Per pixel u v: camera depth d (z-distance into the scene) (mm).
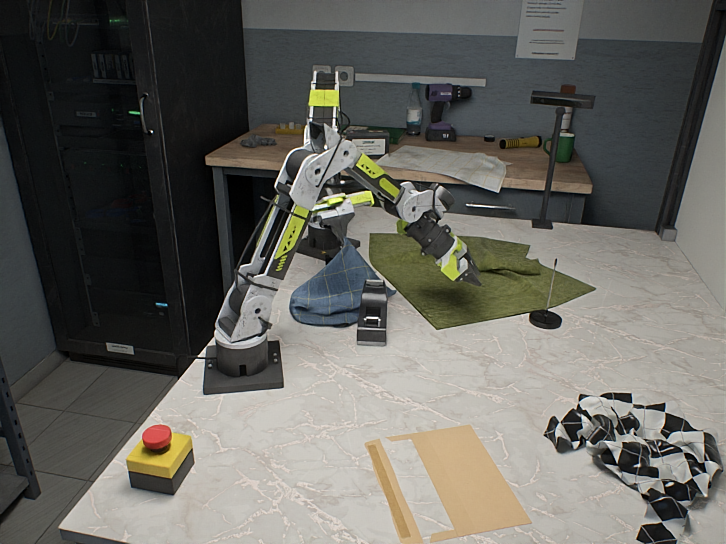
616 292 1435
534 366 1147
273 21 2545
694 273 1540
